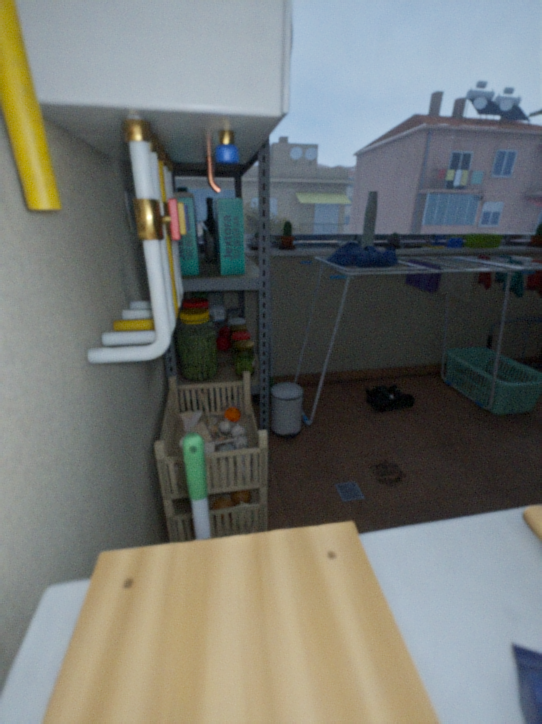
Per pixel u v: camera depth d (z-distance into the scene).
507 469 1.638
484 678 0.232
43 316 0.367
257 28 0.343
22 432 0.313
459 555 0.315
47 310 0.377
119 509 0.587
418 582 0.292
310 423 1.925
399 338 2.452
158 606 0.259
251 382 1.341
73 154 0.486
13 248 0.319
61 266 0.421
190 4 0.326
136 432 0.745
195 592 0.269
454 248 2.229
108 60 0.332
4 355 0.294
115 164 0.720
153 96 0.349
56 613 0.267
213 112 0.367
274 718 0.202
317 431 1.915
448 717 0.213
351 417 2.051
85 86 0.337
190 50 0.340
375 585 0.275
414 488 1.519
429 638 0.253
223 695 0.211
